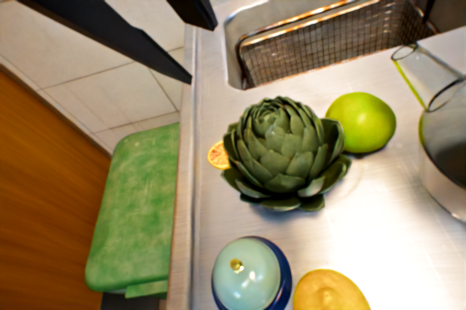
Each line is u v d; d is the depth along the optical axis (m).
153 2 0.651
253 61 0.693
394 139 0.344
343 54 0.689
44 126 0.864
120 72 0.793
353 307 0.207
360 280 0.278
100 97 0.860
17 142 0.771
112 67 0.779
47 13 0.067
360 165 0.339
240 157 0.312
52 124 0.894
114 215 0.706
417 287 0.264
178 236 0.334
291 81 0.446
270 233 0.326
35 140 0.823
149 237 0.643
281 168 0.264
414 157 0.326
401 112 0.361
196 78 0.494
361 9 0.612
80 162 0.964
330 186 0.279
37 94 0.842
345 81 0.414
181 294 0.298
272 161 0.259
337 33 0.649
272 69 0.712
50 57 0.750
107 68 0.781
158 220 0.660
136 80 0.816
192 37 0.557
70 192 0.892
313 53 0.671
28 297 0.709
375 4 0.607
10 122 0.768
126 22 0.076
